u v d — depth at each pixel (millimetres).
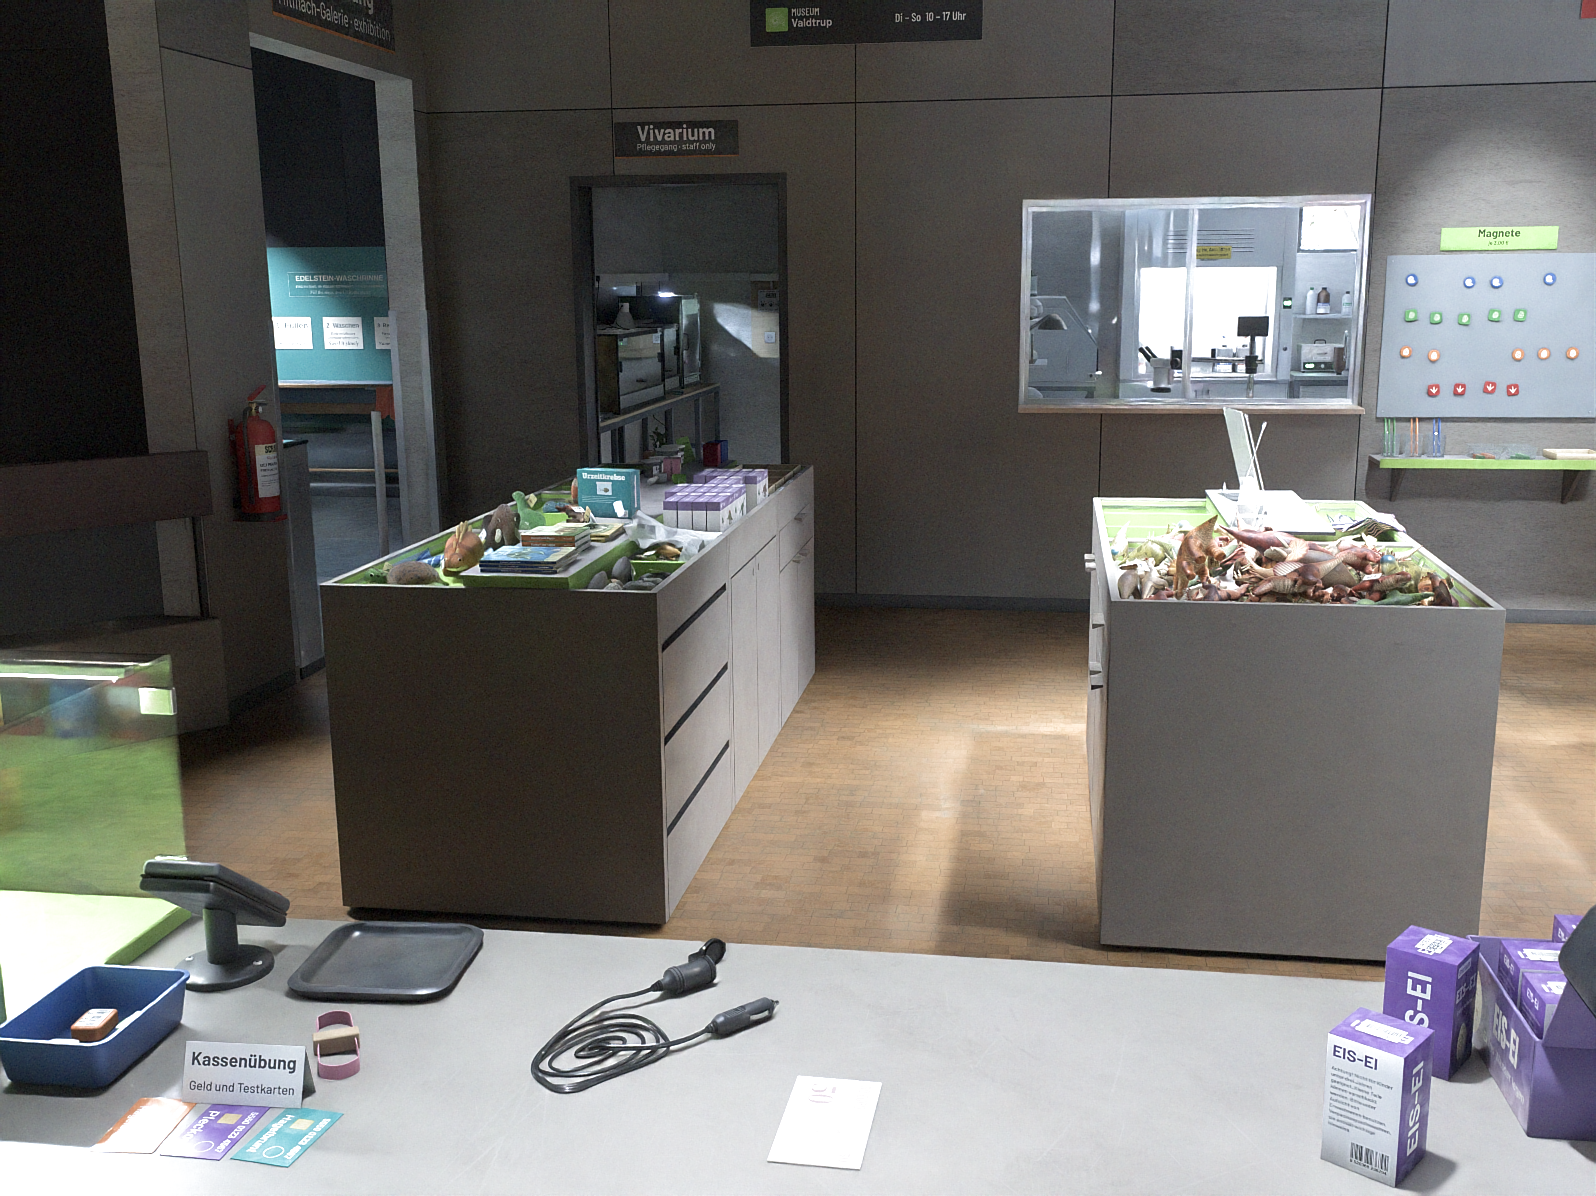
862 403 7789
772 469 6436
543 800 4064
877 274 7649
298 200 12976
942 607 7934
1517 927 4072
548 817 4071
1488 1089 1398
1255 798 3802
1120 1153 1300
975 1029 1513
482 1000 1583
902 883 4391
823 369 7785
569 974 1639
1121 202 7471
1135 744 3821
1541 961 1386
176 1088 1419
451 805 4107
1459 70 7067
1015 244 7519
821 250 7667
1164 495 7653
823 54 7476
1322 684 3721
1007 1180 1263
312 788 5251
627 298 11979
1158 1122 1347
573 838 4073
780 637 5742
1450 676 3671
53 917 1750
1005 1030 1510
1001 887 4356
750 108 7580
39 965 1628
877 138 7517
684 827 4264
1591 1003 992
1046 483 7730
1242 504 5043
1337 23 7104
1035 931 4066
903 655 6988
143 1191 1261
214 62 5863
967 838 4733
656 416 12530
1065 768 5388
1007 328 7605
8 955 1653
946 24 7329
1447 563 7513
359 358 13161
